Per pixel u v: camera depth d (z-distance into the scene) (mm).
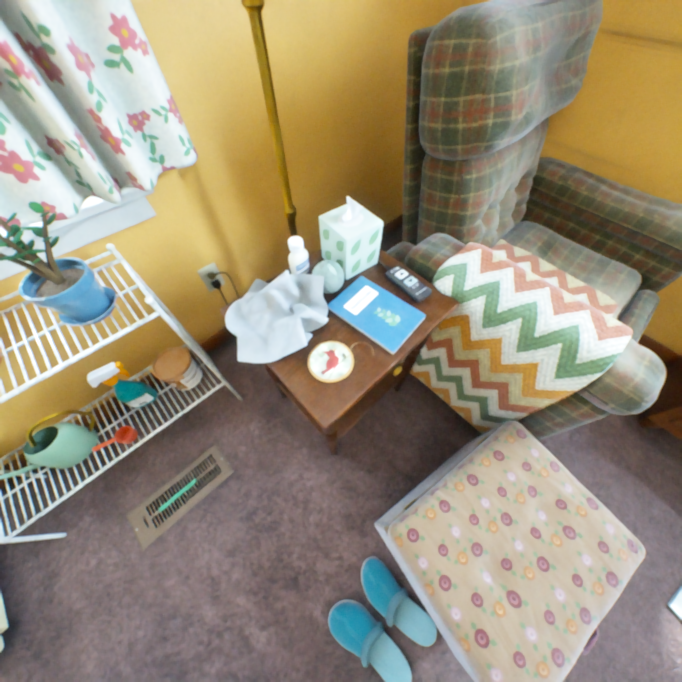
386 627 800
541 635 513
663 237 874
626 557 579
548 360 619
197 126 729
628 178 1012
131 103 577
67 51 451
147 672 749
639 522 944
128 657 764
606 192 934
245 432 1093
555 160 1041
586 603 540
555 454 1059
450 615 536
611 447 1075
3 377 779
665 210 880
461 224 812
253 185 938
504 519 610
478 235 849
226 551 891
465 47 531
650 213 877
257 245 1107
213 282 1049
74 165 567
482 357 755
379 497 977
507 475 657
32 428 725
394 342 608
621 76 891
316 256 771
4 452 916
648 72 850
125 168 611
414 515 623
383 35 927
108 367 774
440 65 571
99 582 848
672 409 971
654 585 856
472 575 560
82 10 467
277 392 1184
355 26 847
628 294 887
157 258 869
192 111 702
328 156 1077
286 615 812
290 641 783
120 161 599
